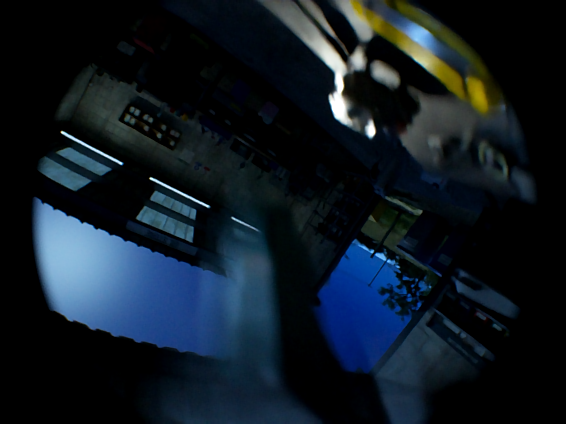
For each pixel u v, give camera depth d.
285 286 0.067
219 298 0.094
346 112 0.541
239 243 0.112
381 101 0.492
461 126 0.519
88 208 2.764
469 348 2.105
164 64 2.761
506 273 1.104
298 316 0.062
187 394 1.550
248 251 0.078
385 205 6.229
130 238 2.971
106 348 1.352
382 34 0.410
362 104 0.498
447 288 2.373
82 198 2.696
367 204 4.661
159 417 1.257
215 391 0.068
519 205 1.197
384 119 0.530
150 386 1.432
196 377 1.717
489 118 0.426
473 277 1.185
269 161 3.857
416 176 3.221
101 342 1.337
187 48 2.761
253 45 2.356
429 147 0.690
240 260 0.106
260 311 0.057
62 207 2.529
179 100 3.084
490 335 1.998
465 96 0.422
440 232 4.346
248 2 1.658
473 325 2.196
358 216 4.719
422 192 3.685
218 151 6.020
